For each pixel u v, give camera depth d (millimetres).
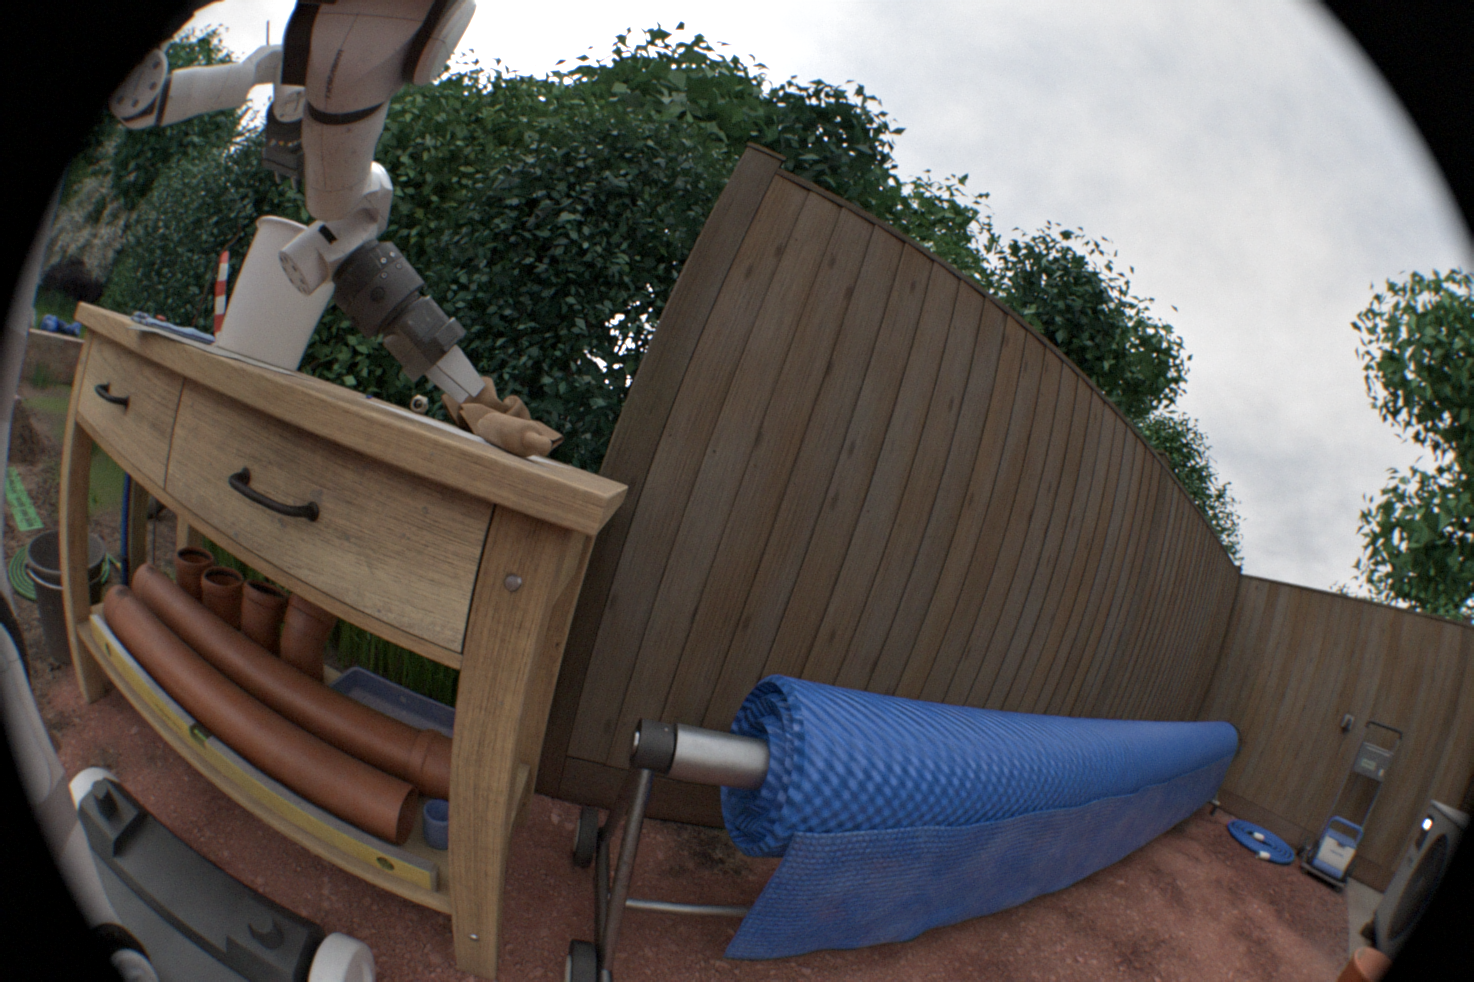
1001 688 1307
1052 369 1236
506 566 360
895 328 1067
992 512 1207
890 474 1103
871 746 594
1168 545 1584
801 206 972
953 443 1143
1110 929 699
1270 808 1128
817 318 1012
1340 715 860
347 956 197
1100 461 1344
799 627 1083
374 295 289
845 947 584
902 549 1136
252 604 528
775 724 663
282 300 426
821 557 1077
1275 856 745
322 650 638
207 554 536
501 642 364
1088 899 879
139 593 288
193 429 226
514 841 750
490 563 356
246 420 259
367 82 102
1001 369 1170
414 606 341
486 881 374
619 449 930
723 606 1029
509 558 360
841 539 1088
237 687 368
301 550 298
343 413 269
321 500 302
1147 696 1706
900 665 1179
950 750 643
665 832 1004
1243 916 479
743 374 982
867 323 1048
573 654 947
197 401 223
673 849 944
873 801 554
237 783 278
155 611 313
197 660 322
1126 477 1409
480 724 364
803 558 1070
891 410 1090
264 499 248
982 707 1298
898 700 739
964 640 1234
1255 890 591
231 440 253
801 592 1072
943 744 648
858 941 591
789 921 535
